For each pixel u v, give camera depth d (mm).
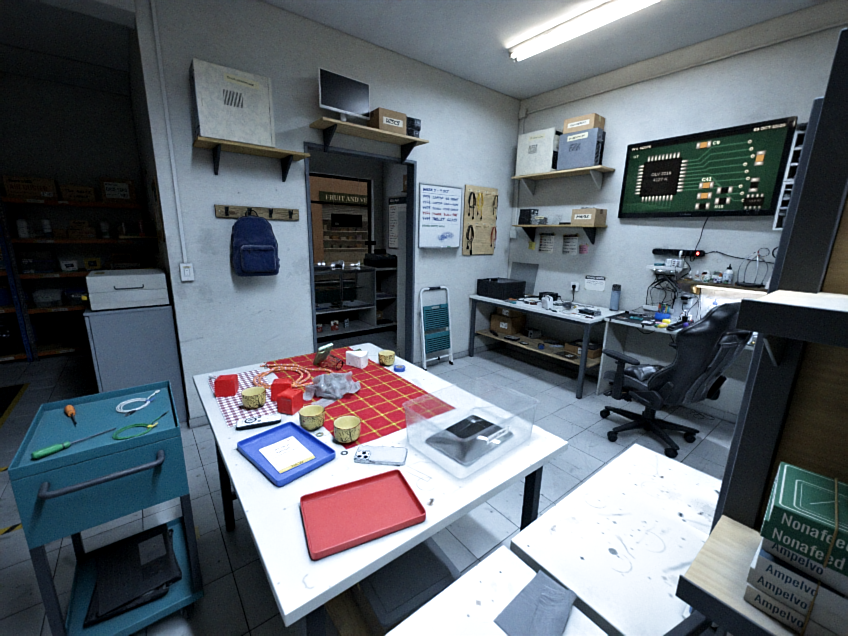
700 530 852
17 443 2432
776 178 2517
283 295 2906
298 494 909
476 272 4227
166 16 2165
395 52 3096
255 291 2770
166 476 1184
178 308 2484
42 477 996
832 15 2293
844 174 337
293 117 2700
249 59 2462
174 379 2663
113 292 2361
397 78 3153
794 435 402
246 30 2420
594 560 767
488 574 729
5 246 3595
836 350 370
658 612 663
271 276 2821
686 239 3045
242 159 2549
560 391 3451
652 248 3255
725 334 2082
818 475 351
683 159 2944
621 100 3307
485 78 3572
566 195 3834
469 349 4356
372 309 5196
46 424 1227
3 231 3632
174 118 2278
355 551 751
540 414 2998
